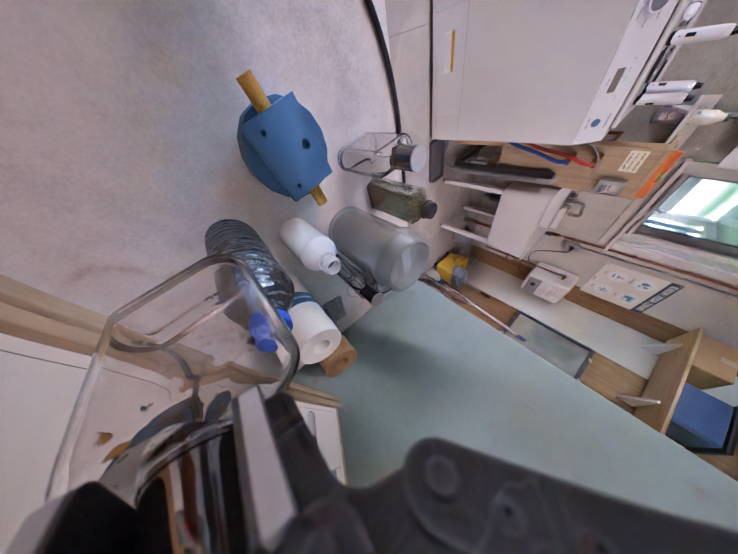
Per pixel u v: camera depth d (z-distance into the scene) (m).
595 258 1.654
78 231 0.171
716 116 0.836
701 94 0.876
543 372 0.395
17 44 0.113
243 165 0.224
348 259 0.416
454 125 1.175
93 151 0.155
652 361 1.574
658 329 1.601
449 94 1.087
